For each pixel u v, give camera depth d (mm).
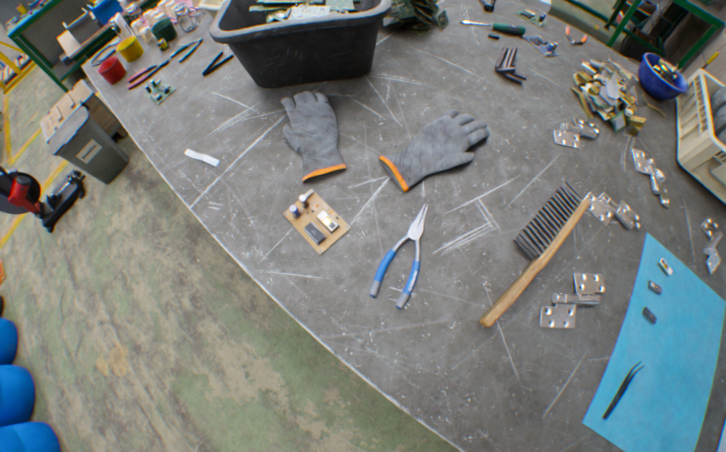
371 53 549
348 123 548
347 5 523
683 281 371
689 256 390
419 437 1017
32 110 2299
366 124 544
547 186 472
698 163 424
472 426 332
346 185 492
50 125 1351
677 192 449
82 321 1263
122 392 1109
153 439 1019
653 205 441
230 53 687
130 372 1153
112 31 1145
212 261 1380
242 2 540
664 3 1660
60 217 1576
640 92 579
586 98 551
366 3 576
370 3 567
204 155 533
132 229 1486
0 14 1517
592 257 413
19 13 1657
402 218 463
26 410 980
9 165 1933
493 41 653
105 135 1452
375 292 410
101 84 725
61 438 977
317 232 447
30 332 1230
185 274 1358
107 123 1630
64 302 1312
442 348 381
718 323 328
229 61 671
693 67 1192
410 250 441
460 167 495
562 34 681
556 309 380
